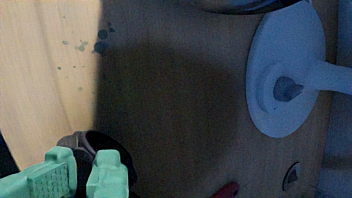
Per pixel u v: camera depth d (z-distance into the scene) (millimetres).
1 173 879
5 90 145
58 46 159
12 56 142
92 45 172
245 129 303
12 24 137
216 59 245
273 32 260
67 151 142
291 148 397
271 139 348
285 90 260
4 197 96
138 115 210
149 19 193
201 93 245
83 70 173
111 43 180
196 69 233
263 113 288
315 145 465
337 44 419
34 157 167
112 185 115
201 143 264
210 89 251
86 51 171
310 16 296
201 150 267
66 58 164
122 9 178
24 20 141
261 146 336
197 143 260
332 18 381
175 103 230
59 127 173
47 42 153
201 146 265
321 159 514
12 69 144
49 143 171
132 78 198
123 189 111
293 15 273
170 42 210
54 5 149
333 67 262
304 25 283
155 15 195
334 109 467
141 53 197
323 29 367
